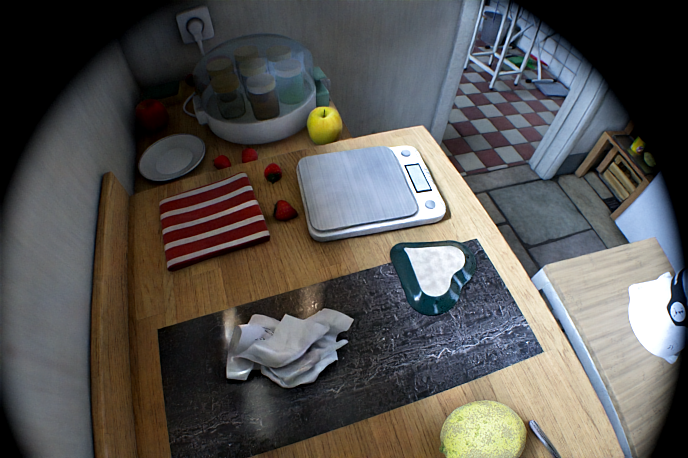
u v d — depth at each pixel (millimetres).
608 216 1625
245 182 505
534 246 1530
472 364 386
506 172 1757
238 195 497
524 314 415
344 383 377
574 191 1703
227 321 414
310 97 598
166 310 423
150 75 722
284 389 375
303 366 347
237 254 461
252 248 466
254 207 485
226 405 367
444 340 400
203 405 367
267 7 672
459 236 472
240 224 474
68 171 370
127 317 415
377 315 416
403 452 344
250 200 490
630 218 1446
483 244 466
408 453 344
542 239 1546
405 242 459
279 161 547
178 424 357
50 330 282
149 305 426
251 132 581
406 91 1012
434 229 478
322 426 356
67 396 281
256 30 716
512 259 454
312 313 418
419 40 857
